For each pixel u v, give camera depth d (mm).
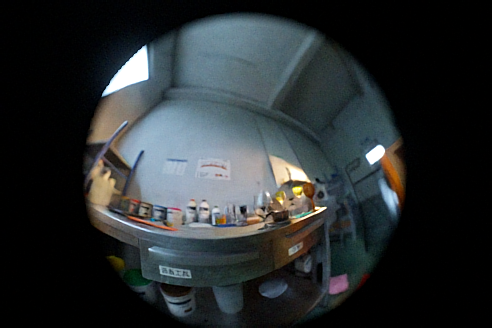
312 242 266
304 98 2359
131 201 357
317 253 600
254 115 2380
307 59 812
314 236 286
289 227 254
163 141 943
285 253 217
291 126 3089
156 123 1030
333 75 1044
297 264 554
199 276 115
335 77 1071
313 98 2256
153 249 91
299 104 2647
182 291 135
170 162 863
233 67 1505
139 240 92
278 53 1016
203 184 908
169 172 807
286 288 264
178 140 1049
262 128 2050
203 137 1238
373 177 1221
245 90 2276
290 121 2879
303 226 296
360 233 477
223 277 133
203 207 663
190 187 837
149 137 864
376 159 3369
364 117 1215
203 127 1354
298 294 173
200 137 1217
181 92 1532
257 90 2287
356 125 1730
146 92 745
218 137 1344
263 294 238
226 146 1302
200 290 262
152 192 627
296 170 1671
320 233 305
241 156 1303
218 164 1098
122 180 455
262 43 776
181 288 153
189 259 117
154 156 797
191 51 732
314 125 3515
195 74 1458
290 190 1323
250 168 1249
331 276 234
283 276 419
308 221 293
